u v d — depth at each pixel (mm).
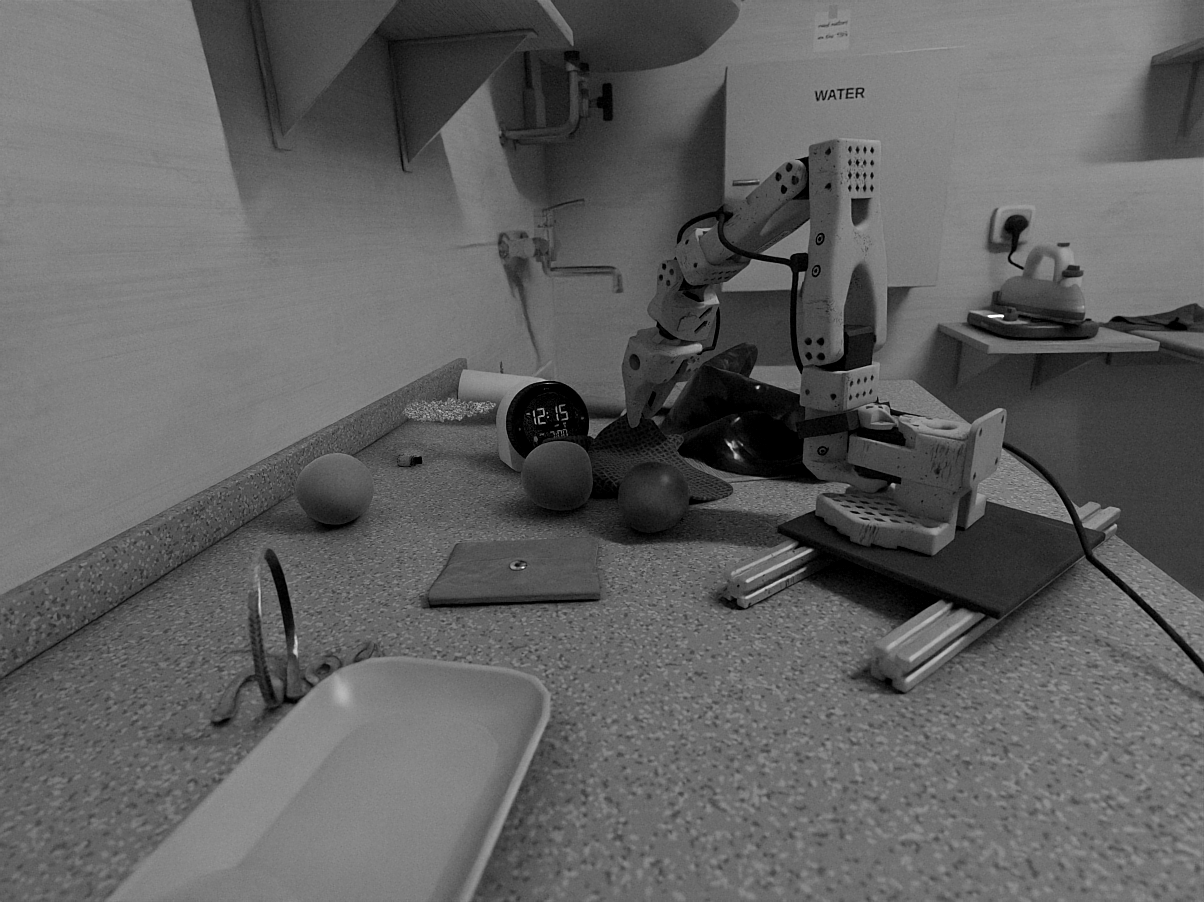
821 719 325
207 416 556
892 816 271
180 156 527
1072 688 340
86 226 449
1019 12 1435
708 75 1559
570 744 316
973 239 1579
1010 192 1539
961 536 446
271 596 459
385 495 631
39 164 418
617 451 679
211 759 316
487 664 377
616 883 248
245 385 601
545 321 1683
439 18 771
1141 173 1490
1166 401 1624
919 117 1380
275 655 393
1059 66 1453
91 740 332
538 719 304
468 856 251
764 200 475
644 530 518
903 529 427
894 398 896
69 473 439
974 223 1569
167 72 514
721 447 665
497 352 1307
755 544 504
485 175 1228
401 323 901
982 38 1458
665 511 501
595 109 1618
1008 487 591
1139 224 1520
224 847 260
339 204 749
